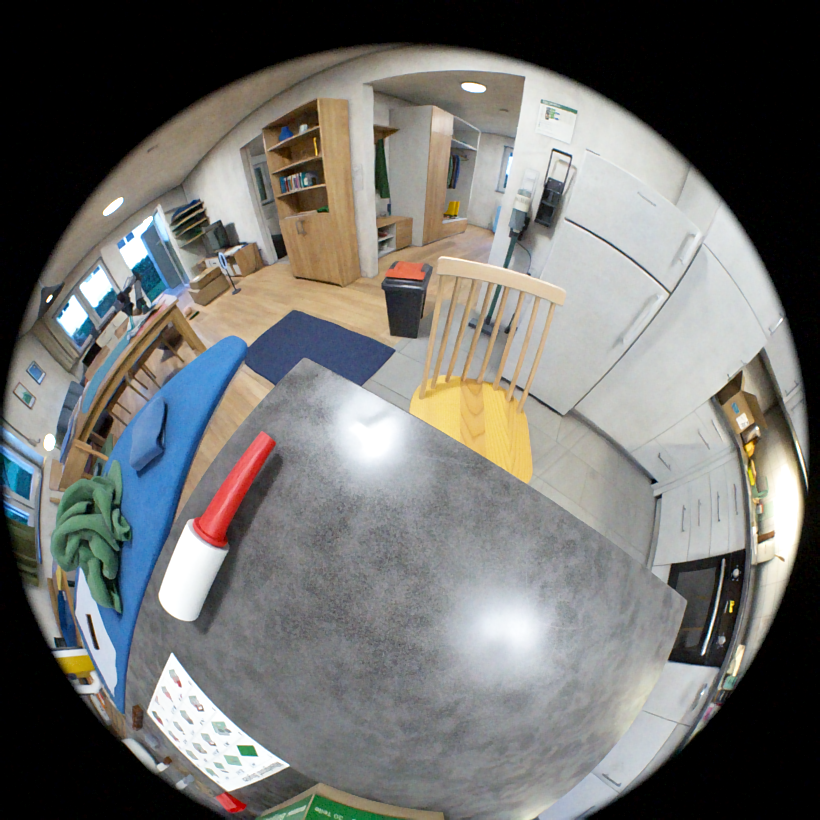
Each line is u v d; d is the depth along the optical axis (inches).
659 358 23.67
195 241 81.74
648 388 29.77
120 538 6.45
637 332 21.89
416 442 9.27
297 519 7.92
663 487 39.92
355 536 7.78
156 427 9.30
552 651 5.79
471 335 62.97
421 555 7.58
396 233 80.95
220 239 73.38
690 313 12.41
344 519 8.01
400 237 84.80
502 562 7.46
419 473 8.76
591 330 30.08
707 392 16.92
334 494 8.36
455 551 7.64
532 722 4.19
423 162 48.89
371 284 74.87
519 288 19.47
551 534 7.82
